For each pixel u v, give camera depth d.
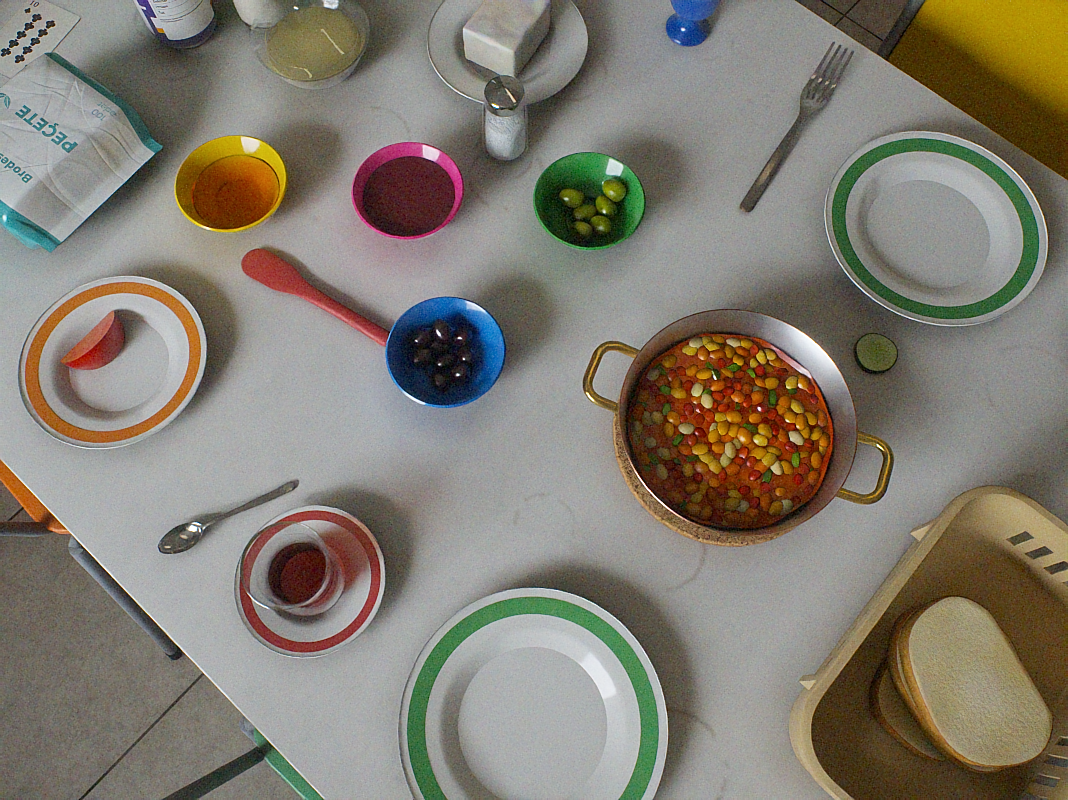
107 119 0.714
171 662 1.348
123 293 0.714
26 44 0.812
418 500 0.674
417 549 0.661
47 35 0.816
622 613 0.647
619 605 0.649
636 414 0.676
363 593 0.637
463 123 0.789
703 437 0.667
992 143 0.787
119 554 0.658
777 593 0.653
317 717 0.621
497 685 0.626
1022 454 0.691
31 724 1.317
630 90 0.803
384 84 0.802
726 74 0.810
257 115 0.790
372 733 0.618
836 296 0.735
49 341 0.700
